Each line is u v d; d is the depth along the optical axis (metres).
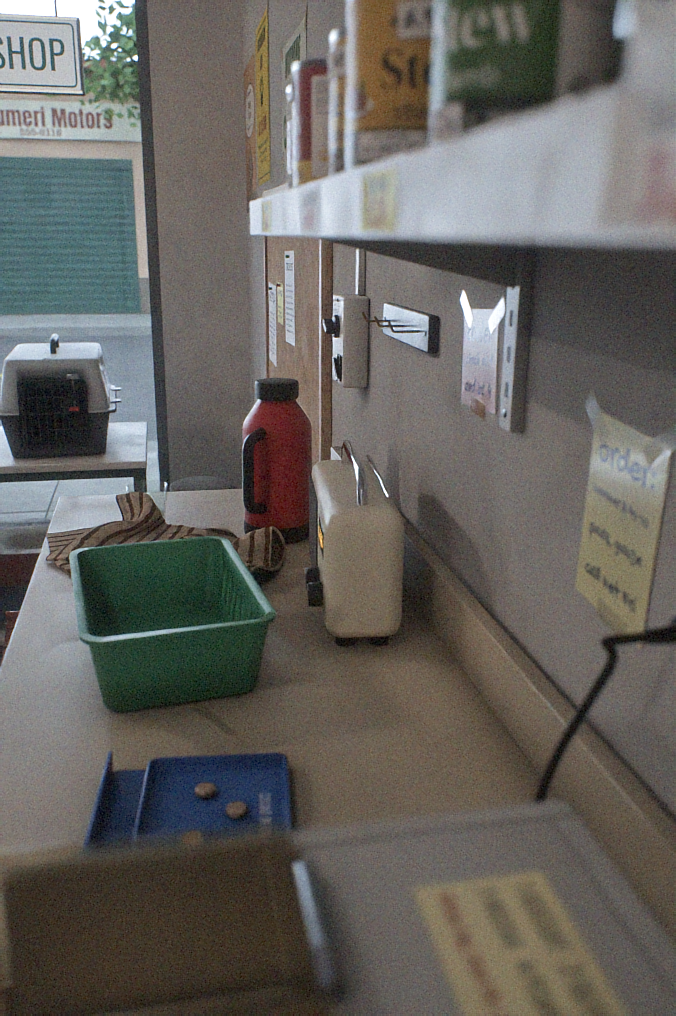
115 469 2.612
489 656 0.856
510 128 0.233
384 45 0.437
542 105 0.339
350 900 0.320
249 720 0.834
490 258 0.782
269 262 2.435
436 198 0.296
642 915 0.314
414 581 1.103
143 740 0.800
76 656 0.957
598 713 0.706
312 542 1.115
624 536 0.648
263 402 1.271
